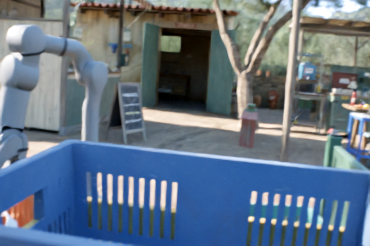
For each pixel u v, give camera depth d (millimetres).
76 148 672
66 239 307
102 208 668
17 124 840
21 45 825
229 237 641
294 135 7908
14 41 836
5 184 465
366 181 612
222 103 10423
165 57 14116
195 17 10605
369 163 5510
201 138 6732
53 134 6020
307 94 8130
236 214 639
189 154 649
